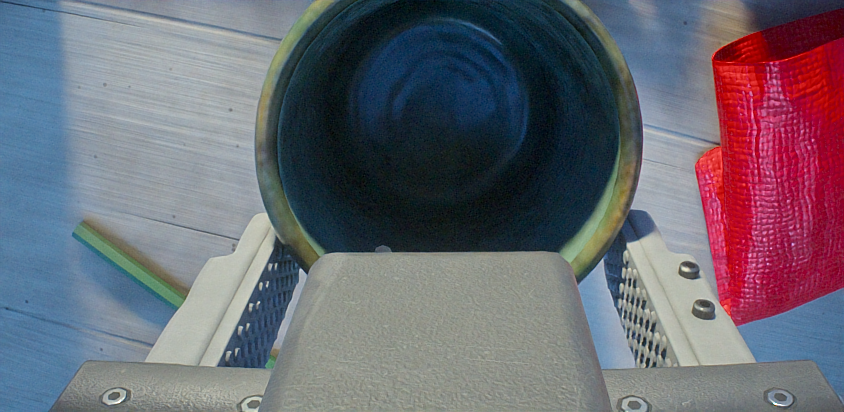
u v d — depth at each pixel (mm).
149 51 255
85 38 253
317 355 65
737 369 93
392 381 61
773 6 251
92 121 260
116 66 256
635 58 256
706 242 271
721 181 260
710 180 260
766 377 90
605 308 277
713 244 267
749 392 88
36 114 260
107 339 281
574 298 73
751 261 251
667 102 259
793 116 219
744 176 238
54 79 257
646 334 137
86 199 267
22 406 289
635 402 87
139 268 268
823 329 280
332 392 60
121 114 260
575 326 68
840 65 216
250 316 140
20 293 276
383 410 57
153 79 257
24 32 252
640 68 256
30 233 271
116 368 97
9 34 252
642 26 253
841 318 279
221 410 89
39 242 271
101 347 282
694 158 264
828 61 215
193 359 119
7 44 253
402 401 58
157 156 264
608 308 277
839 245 244
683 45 254
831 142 224
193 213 269
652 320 131
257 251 158
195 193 267
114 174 265
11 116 260
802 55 211
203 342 124
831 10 251
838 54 215
